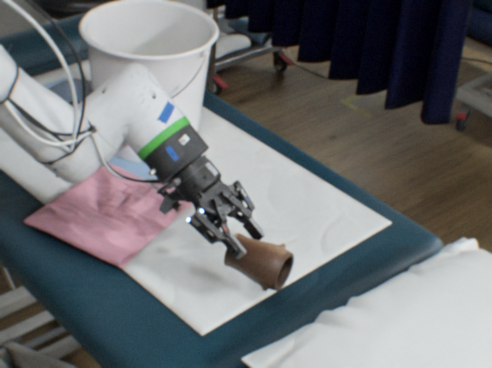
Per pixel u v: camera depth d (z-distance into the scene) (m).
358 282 1.660
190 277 1.629
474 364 1.355
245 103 3.623
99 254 1.641
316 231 1.770
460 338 1.394
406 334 1.395
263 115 3.556
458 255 1.598
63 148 1.446
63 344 2.215
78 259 1.651
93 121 1.476
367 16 2.800
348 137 3.468
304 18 2.903
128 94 1.470
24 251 1.662
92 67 1.841
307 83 3.802
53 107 1.428
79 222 1.703
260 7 3.090
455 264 1.558
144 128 1.471
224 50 3.637
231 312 1.564
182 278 1.625
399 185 3.224
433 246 1.774
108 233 1.695
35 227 1.702
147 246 1.690
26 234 1.699
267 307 1.584
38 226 1.696
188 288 1.604
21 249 1.667
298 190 1.879
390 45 2.774
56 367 2.056
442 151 3.436
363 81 2.802
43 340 2.320
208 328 1.527
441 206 3.137
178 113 1.496
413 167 3.329
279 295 1.613
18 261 1.657
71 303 1.563
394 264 1.713
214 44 3.511
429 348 1.372
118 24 1.957
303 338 1.410
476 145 3.492
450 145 3.477
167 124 1.474
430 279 1.515
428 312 1.439
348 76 2.899
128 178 1.541
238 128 2.071
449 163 3.370
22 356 2.200
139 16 1.970
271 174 1.920
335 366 1.352
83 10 2.978
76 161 1.484
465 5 2.503
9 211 1.753
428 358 1.355
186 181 1.487
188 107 1.872
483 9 3.353
